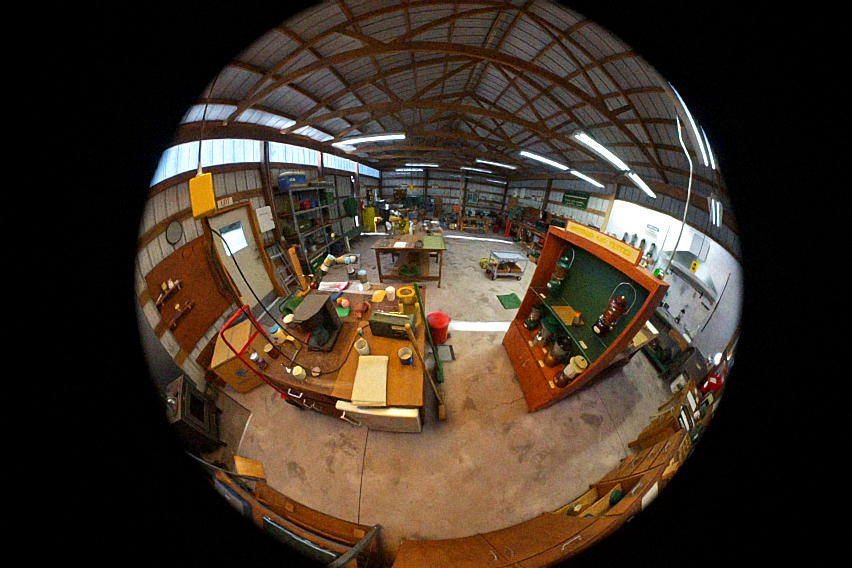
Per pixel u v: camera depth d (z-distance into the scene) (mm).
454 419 1236
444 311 2613
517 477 707
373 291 1648
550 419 1133
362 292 1618
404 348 898
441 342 2006
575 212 4150
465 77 1915
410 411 688
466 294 3070
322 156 3008
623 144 1323
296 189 2124
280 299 2420
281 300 2406
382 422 785
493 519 395
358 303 1459
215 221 908
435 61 1239
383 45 473
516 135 3729
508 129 3705
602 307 896
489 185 8901
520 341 1587
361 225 6547
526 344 1483
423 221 4861
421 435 1090
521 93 1558
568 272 1290
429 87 1576
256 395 931
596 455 624
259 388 1017
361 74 1238
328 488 497
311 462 646
